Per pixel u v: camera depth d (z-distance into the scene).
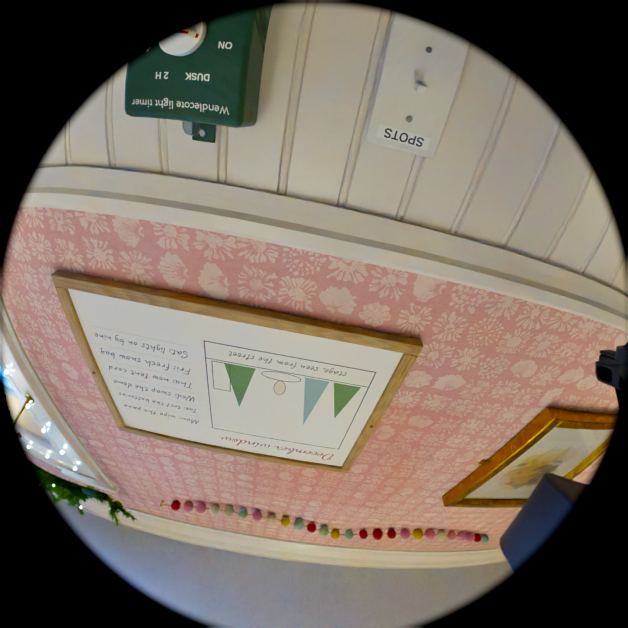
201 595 0.954
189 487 0.830
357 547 1.158
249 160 0.272
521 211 0.281
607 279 0.316
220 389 0.488
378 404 0.476
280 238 0.304
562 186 0.258
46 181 0.276
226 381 0.474
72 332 0.445
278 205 0.292
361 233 0.302
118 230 0.328
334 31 0.201
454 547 1.151
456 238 0.301
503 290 0.323
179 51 0.162
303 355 0.424
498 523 0.930
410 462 0.630
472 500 0.726
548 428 0.478
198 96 0.189
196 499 0.897
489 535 1.036
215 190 0.286
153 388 0.503
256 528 1.056
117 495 1.001
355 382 0.454
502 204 0.279
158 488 0.872
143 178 0.280
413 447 0.587
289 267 0.347
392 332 0.399
